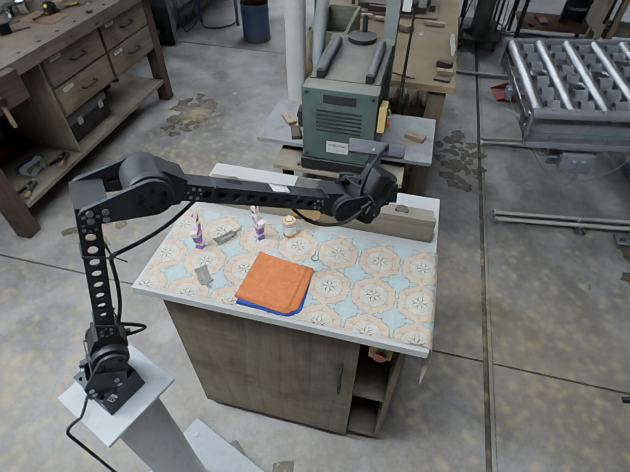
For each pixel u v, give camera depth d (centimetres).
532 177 289.6
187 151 306.0
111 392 85.5
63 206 263.8
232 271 116.9
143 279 114.6
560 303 217.2
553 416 177.3
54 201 266.9
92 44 262.3
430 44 246.9
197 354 144.3
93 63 266.1
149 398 91.4
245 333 124.7
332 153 164.2
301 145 175.5
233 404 171.4
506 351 197.9
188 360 192.9
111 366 81.0
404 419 175.7
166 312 210.7
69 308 211.6
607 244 246.6
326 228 129.2
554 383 187.3
